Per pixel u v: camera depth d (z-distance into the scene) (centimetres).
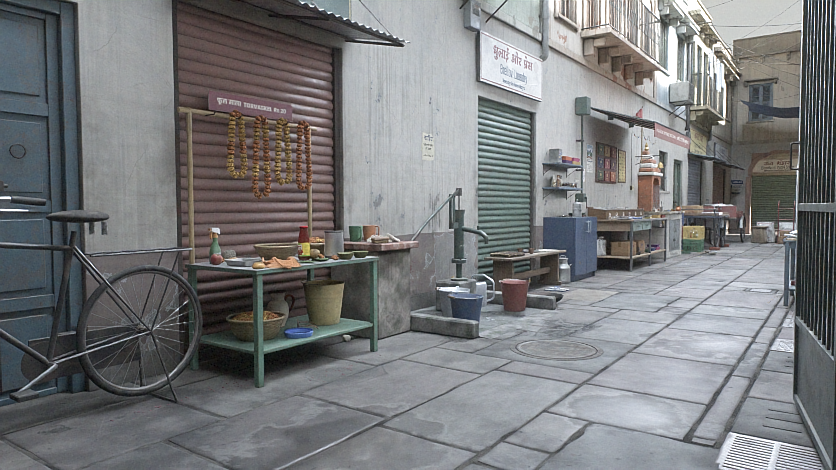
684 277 833.2
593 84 958.0
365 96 504.0
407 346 427.0
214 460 236.2
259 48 418.9
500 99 701.0
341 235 397.4
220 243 396.5
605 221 925.9
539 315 541.7
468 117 642.6
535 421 276.8
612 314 552.6
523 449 245.0
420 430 266.3
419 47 566.0
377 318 446.5
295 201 451.5
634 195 1160.7
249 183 415.5
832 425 208.4
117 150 333.1
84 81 317.7
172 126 359.9
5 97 296.8
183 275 375.4
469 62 641.6
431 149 586.0
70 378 320.7
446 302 508.3
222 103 381.4
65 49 313.3
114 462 234.1
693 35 1481.0
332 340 447.0
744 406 296.3
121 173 335.2
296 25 439.0
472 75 647.4
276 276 436.9
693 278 821.3
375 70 513.9
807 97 279.3
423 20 570.4
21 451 246.2
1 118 295.6
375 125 515.5
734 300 628.3
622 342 436.7
